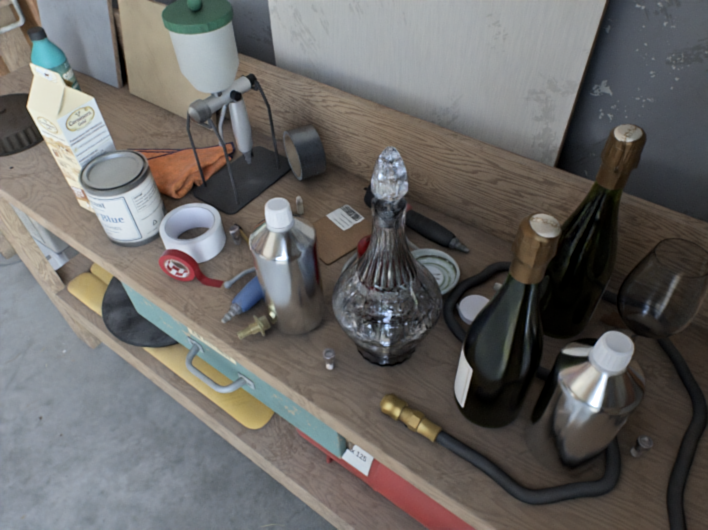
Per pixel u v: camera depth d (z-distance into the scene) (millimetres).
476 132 898
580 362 536
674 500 605
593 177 887
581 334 776
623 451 660
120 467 1567
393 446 674
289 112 1039
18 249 1511
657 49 713
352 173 1038
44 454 1601
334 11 927
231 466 1557
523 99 813
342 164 1039
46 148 1132
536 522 609
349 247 902
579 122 842
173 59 1124
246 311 825
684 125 752
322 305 783
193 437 1621
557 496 614
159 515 1473
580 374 531
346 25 930
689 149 767
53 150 906
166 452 1592
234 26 1189
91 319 1556
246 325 807
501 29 769
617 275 809
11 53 1840
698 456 653
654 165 812
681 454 642
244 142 977
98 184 852
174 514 1474
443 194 924
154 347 1441
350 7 903
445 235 886
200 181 1020
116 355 1827
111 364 1804
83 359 1821
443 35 830
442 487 639
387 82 949
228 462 1566
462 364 636
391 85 947
